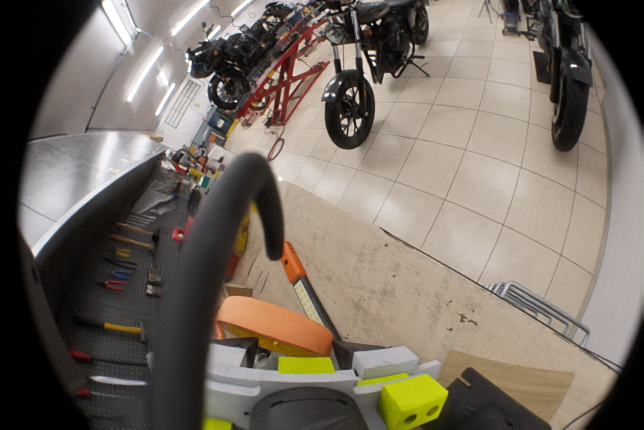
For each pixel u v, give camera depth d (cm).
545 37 35.8
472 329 21.1
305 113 266.2
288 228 53.8
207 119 607.7
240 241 64.8
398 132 148.3
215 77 206.1
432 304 26.2
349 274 37.2
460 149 110.9
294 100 318.0
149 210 123.8
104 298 40.3
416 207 121.9
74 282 28.9
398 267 31.6
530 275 66.8
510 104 89.4
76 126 67.3
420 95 143.9
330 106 117.7
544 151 70.9
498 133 94.3
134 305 54.0
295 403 5.6
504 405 12.1
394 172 140.3
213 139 610.5
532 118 77.3
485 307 21.0
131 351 36.2
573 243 52.0
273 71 238.0
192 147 541.3
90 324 25.3
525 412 9.4
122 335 36.8
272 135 319.8
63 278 20.7
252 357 11.8
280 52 245.8
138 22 65.3
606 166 35.7
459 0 138.2
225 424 5.2
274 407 5.4
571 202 55.9
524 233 74.4
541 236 67.0
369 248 36.2
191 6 143.4
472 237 94.1
